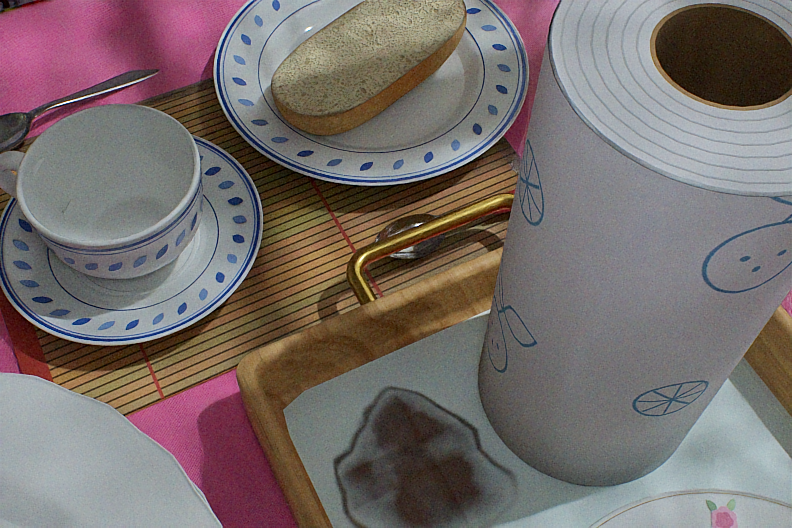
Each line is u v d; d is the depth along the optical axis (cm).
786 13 28.2
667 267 27.6
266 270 49.3
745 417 44.6
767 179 24.5
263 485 43.0
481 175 53.2
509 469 42.9
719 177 24.6
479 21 57.9
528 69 55.1
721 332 30.7
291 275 49.2
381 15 55.8
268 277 49.1
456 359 46.1
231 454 43.8
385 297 44.0
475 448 43.5
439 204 52.0
